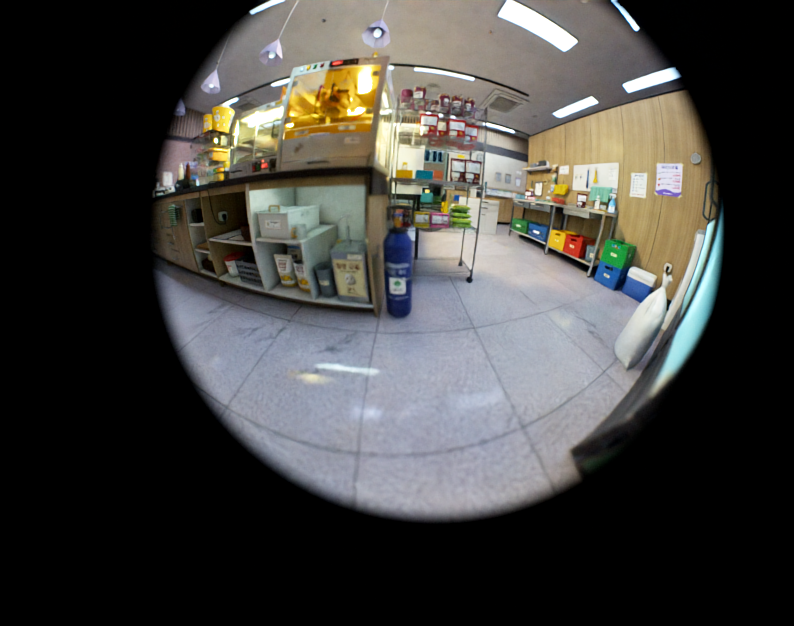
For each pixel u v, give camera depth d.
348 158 0.723
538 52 1.335
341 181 0.701
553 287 1.326
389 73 0.711
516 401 0.416
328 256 1.054
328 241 1.057
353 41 1.343
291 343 0.548
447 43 1.544
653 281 0.706
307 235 0.852
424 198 3.942
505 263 1.925
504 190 5.332
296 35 0.865
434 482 0.148
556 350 0.640
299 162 0.664
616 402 0.230
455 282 1.442
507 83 2.319
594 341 0.617
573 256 1.748
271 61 0.597
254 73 1.111
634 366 0.333
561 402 0.353
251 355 0.367
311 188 1.098
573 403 0.327
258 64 0.987
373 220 0.861
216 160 0.501
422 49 1.692
